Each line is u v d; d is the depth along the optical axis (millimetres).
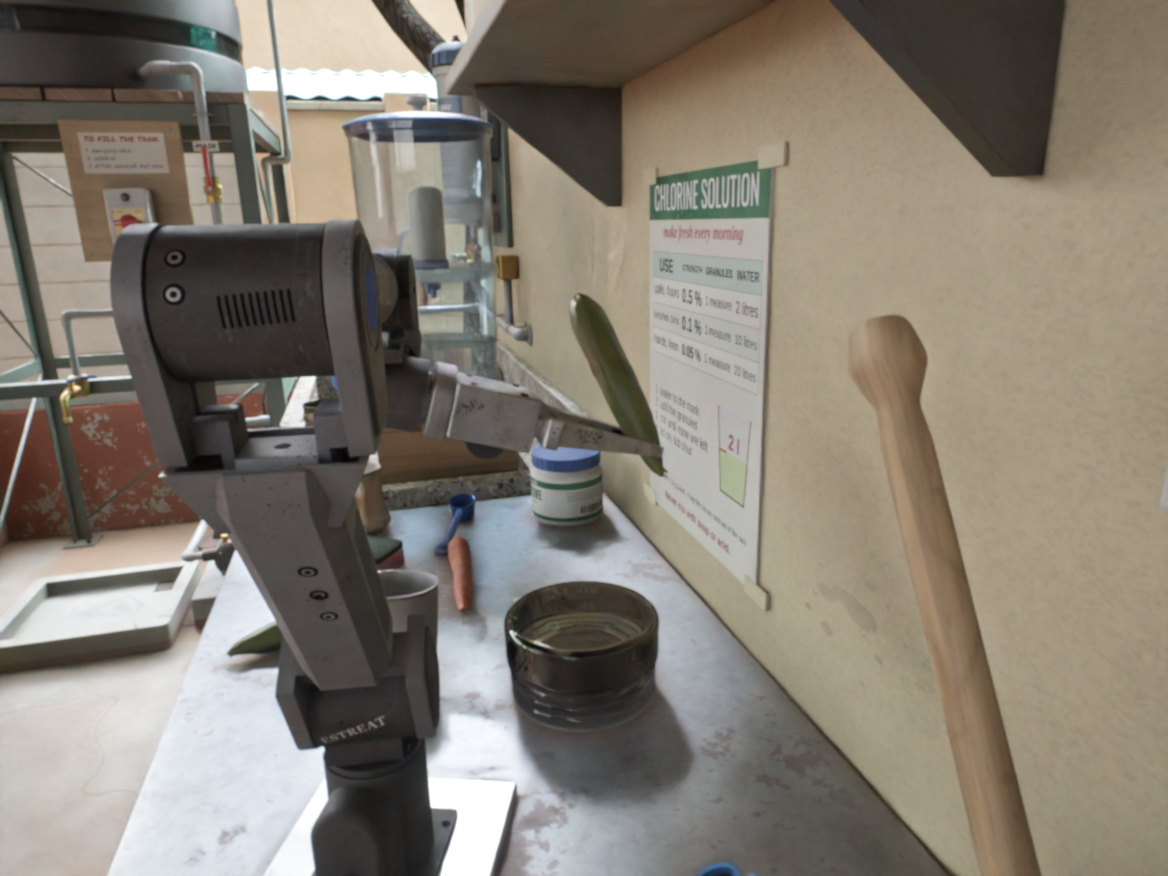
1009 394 434
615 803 583
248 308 277
